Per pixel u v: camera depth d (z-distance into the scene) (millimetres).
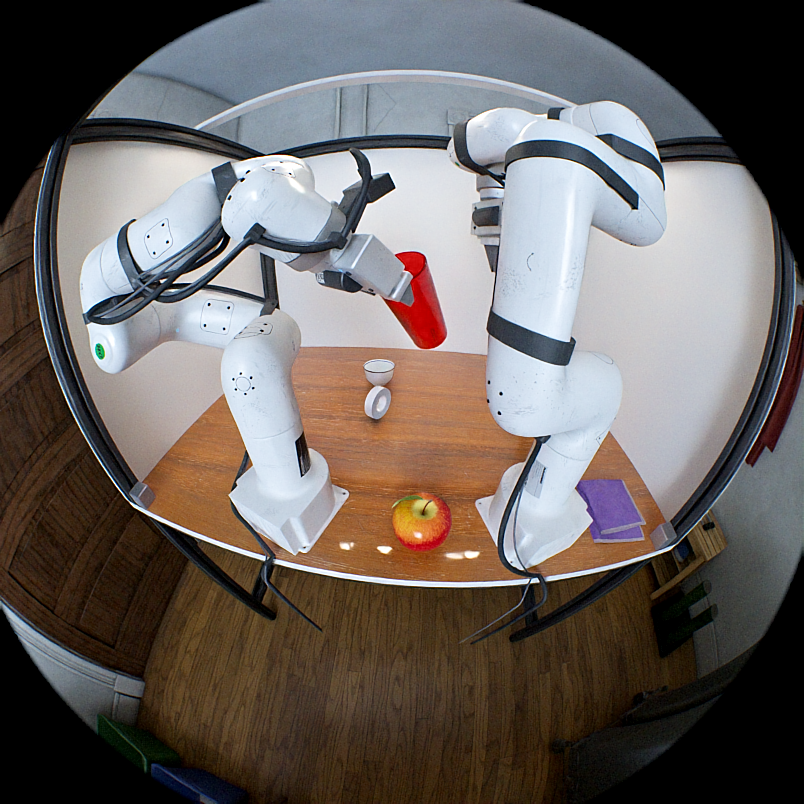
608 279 522
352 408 639
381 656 777
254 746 326
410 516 312
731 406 175
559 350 148
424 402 665
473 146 200
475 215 322
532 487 299
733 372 166
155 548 810
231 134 744
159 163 227
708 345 223
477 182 282
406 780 272
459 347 947
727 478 162
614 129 65
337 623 892
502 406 203
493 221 294
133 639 465
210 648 673
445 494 429
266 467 298
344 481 451
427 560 331
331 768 310
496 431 569
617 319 514
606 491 394
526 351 160
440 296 848
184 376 533
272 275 818
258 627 822
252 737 365
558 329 142
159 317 242
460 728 480
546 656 686
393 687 661
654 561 842
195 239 152
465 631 856
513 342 167
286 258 206
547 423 189
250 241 164
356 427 578
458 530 370
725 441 188
